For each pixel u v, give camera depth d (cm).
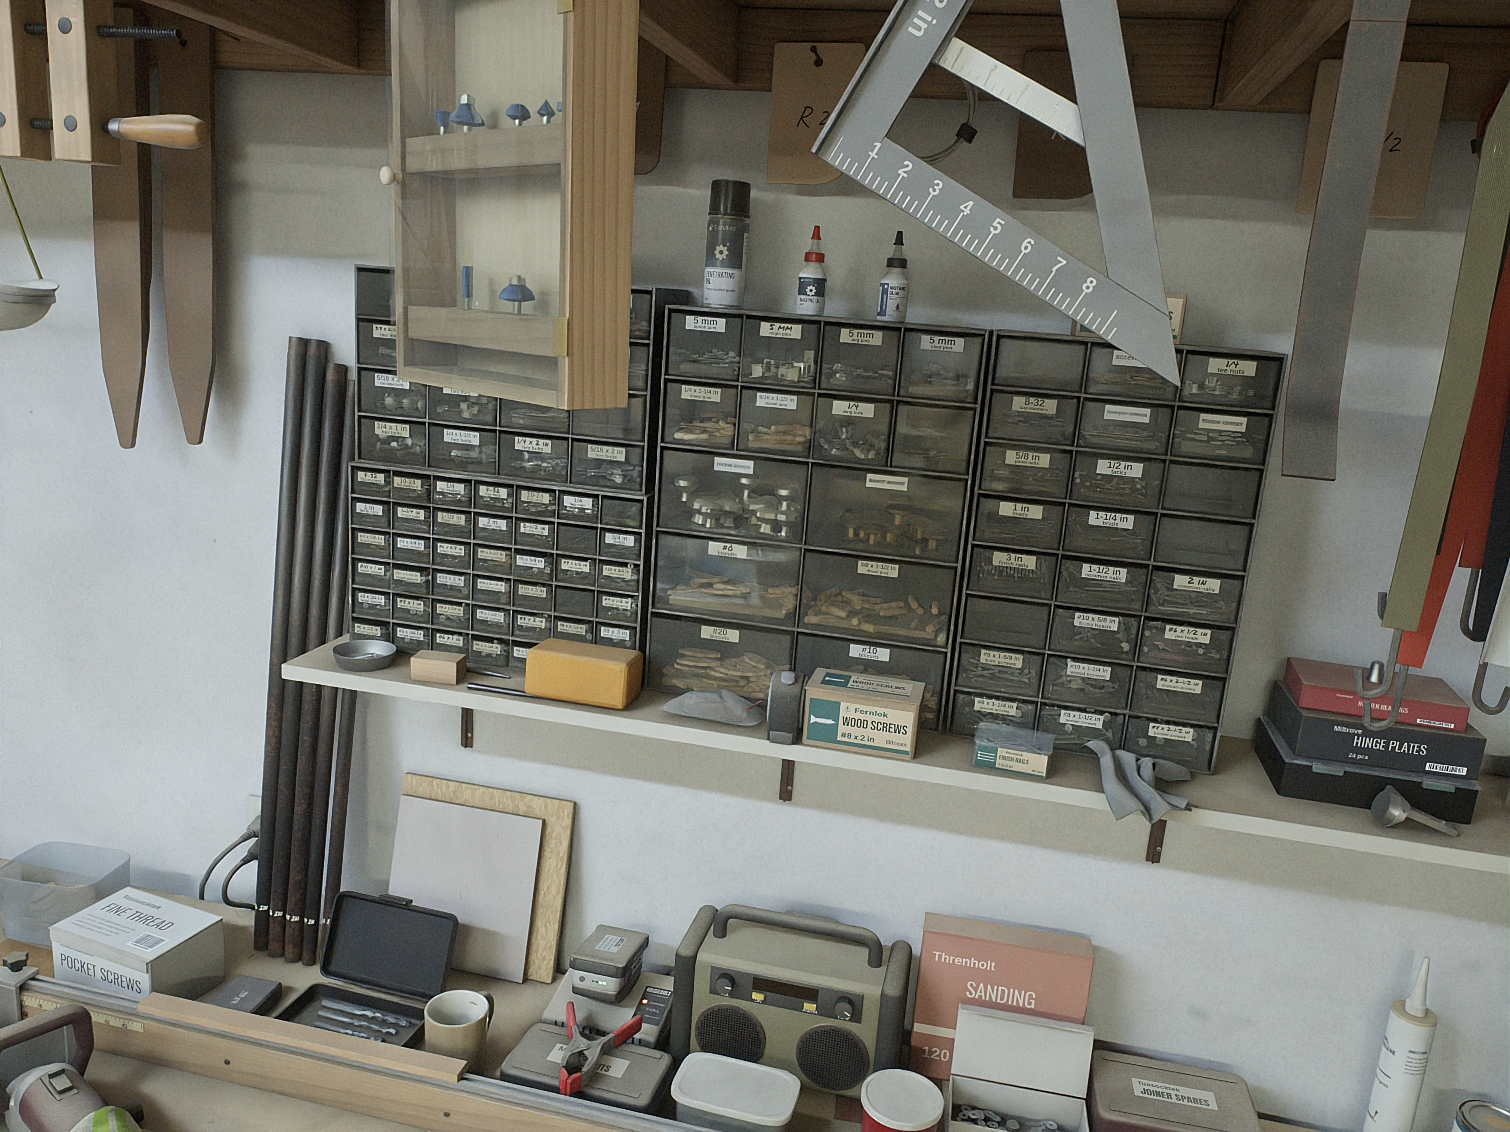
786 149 139.8
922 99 140.4
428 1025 145.8
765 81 140.3
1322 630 142.9
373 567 153.5
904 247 144.5
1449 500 88.6
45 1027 131.6
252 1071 144.3
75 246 170.9
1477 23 122.1
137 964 152.7
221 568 177.0
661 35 116.4
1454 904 146.2
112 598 182.7
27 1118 127.2
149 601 181.2
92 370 174.7
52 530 182.5
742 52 140.2
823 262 139.5
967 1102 149.6
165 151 158.3
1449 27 123.5
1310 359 80.0
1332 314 79.5
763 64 139.9
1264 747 138.8
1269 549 142.3
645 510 143.2
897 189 80.5
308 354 163.0
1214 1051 157.5
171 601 180.3
